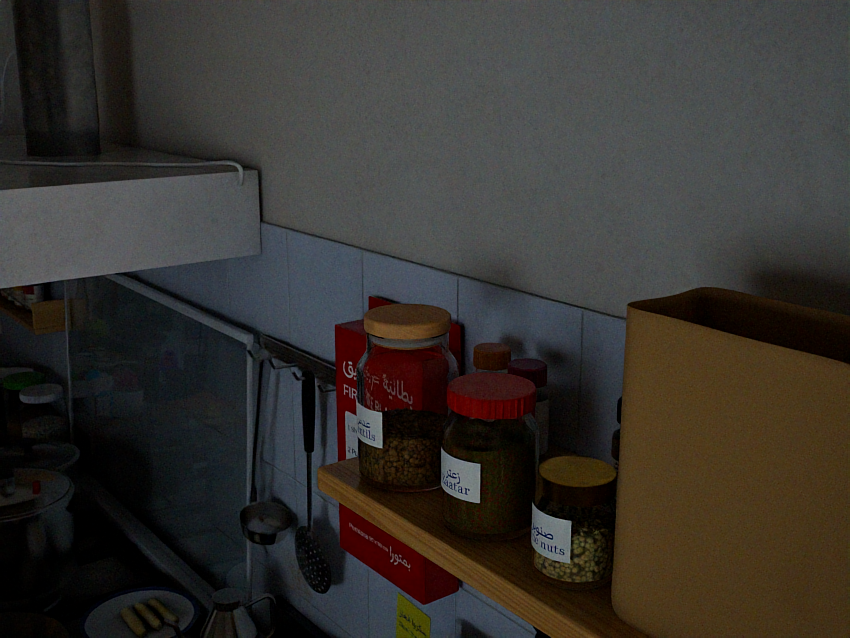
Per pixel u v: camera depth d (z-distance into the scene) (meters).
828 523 0.591
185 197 1.467
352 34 1.288
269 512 1.633
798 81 0.803
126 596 1.806
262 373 1.535
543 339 1.079
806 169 0.810
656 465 0.692
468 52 1.115
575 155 1.010
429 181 1.208
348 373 1.286
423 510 0.930
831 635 0.600
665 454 0.684
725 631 0.667
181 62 1.704
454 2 1.120
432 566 1.226
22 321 2.383
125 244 1.427
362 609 1.487
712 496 0.656
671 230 0.928
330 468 1.023
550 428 1.093
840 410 0.572
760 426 0.618
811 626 0.611
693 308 0.746
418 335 0.932
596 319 1.012
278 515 1.631
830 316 0.676
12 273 1.341
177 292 1.852
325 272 1.420
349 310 1.385
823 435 0.584
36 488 1.837
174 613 1.740
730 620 0.662
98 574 2.004
